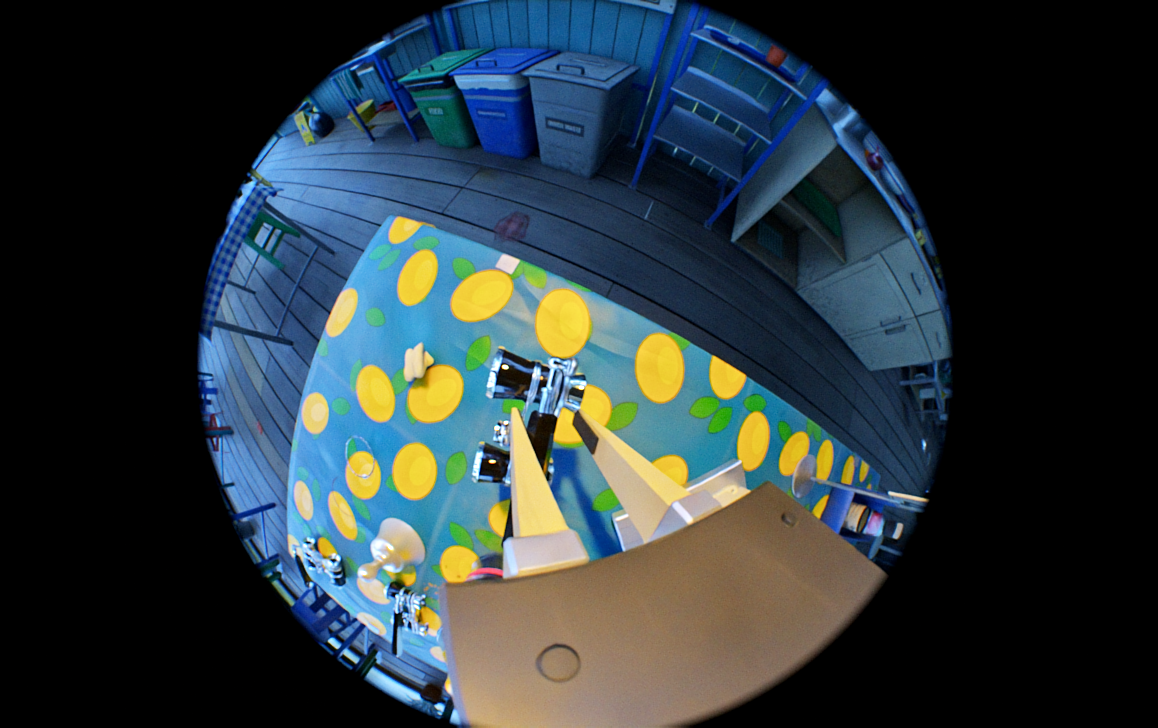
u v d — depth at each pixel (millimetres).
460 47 661
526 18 487
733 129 821
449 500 245
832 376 1102
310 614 374
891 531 119
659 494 83
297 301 968
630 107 984
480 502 248
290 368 917
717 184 1185
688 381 277
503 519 247
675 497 82
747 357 1084
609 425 267
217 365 803
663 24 389
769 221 1111
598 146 913
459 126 951
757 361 1073
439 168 1119
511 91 679
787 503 58
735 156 825
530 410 264
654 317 1065
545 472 114
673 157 1217
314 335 956
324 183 1090
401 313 268
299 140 1201
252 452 793
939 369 690
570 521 251
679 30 408
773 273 1138
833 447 280
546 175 1137
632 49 603
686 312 1077
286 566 679
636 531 235
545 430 113
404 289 272
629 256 1094
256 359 888
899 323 607
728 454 270
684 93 541
